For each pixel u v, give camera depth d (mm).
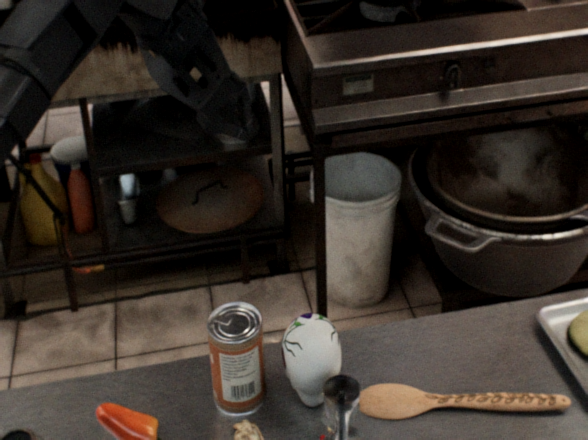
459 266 2587
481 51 2237
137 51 2513
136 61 2526
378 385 1171
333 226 2665
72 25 690
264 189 3079
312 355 1090
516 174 2875
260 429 1131
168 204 3015
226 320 1128
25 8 678
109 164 2694
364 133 2288
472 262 2520
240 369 1114
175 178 3158
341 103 2268
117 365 2637
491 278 2530
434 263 2772
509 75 2327
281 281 2937
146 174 3197
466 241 2464
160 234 2879
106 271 3023
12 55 641
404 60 2206
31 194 3085
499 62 2302
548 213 2788
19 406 1182
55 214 2712
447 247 2571
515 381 1182
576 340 1224
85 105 2570
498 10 2611
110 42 2485
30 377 2611
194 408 1166
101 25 677
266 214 2950
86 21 667
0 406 1184
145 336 2739
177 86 816
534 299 1319
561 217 2396
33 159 3054
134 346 2703
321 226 2452
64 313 2848
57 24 656
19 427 1151
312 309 2812
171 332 2749
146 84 2564
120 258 2795
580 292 1328
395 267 2973
